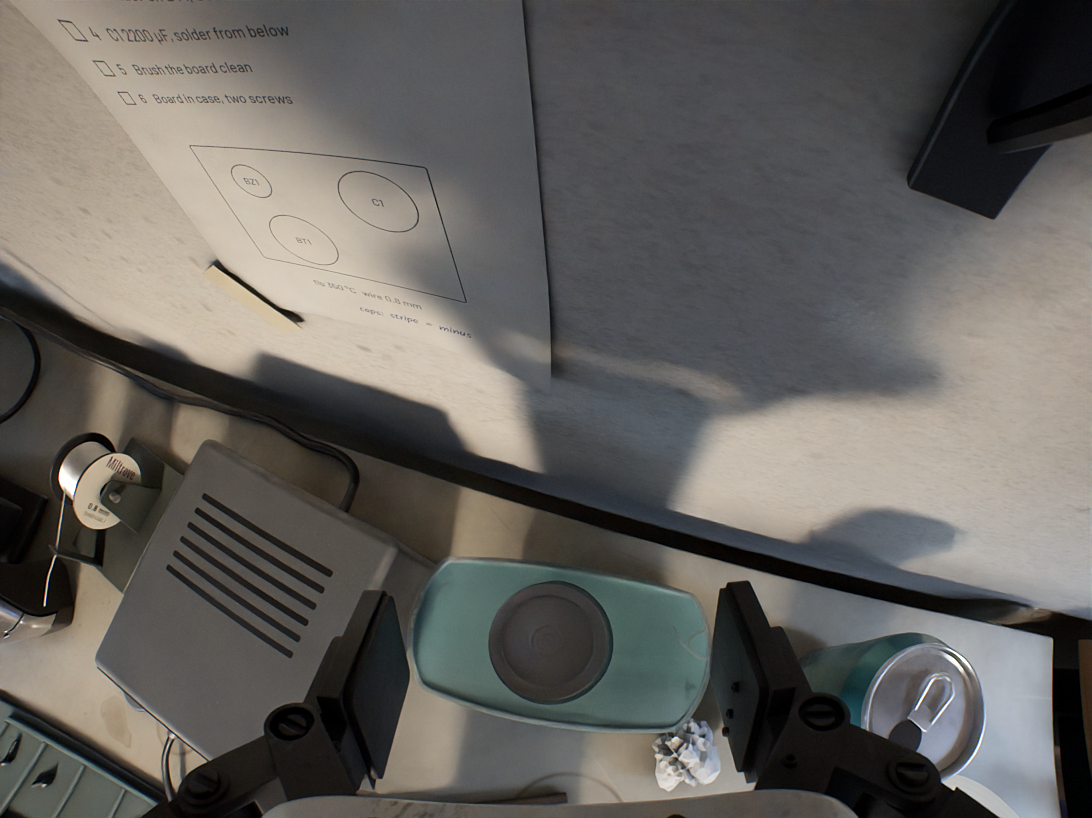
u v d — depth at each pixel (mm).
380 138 136
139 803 271
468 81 112
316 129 138
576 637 118
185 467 365
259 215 185
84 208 221
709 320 165
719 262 142
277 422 368
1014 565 256
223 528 250
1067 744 283
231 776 90
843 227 116
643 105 107
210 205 187
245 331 303
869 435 192
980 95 71
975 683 182
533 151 127
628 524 412
